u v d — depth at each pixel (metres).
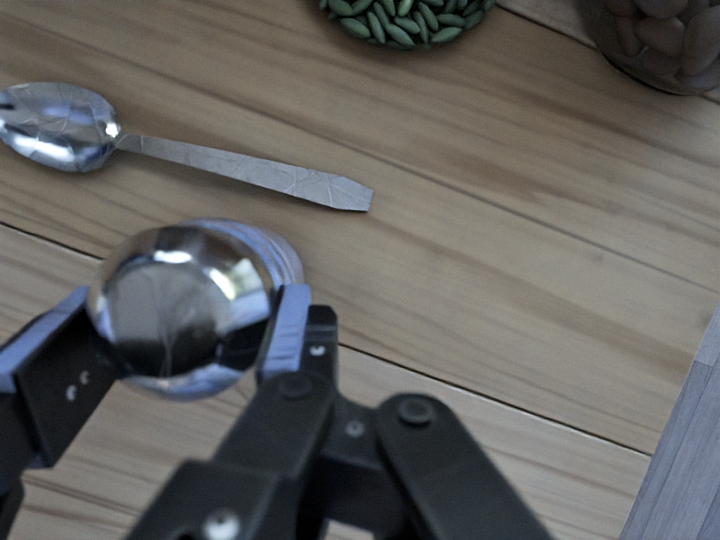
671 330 0.196
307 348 0.095
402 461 0.062
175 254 0.089
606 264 0.192
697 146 0.190
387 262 0.186
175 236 0.093
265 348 0.088
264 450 0.064
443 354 0.191
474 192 0.186
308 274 0.185
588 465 0.198
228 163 0.166
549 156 0.187
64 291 0.179
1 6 0.170
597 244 0.191
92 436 0.184
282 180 0.171
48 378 0.089
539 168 0.187
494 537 0.053
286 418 0.070
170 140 0.177
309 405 0.072
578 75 0.185
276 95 0.178
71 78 0.173
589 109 0.186
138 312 0.088
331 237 0.184
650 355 0.196
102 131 0.172
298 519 0.077
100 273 0.093
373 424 0.076
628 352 0.195
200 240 0.094
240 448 0.064
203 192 0.180
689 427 1.150
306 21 0.177
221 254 0.094
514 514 0.055
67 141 0.173
